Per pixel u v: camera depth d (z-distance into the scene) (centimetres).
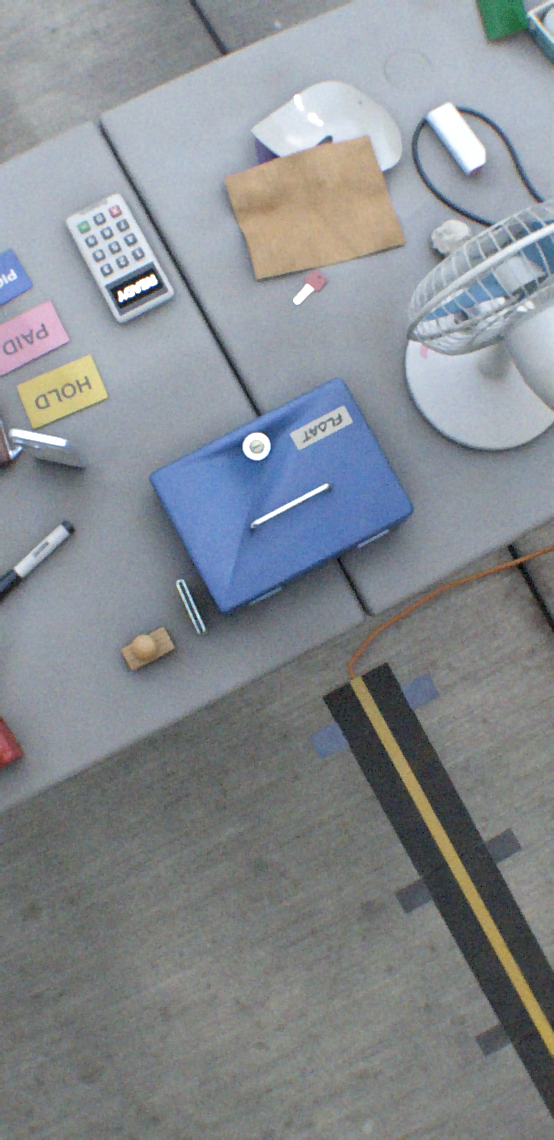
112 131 145.1
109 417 141.3
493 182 146.0
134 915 207.2
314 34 147.4
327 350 143.0
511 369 139.3
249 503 131.2
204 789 210.0
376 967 207.7
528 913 209.5
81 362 141.6
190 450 141.2
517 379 139.8
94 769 209.7
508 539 141.6
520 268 114.8
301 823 209.9
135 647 131.4
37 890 207.0
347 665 213.0
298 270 143.2
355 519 131.4
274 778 210.6
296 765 210.9
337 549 131.0
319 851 209.5
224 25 225.0
